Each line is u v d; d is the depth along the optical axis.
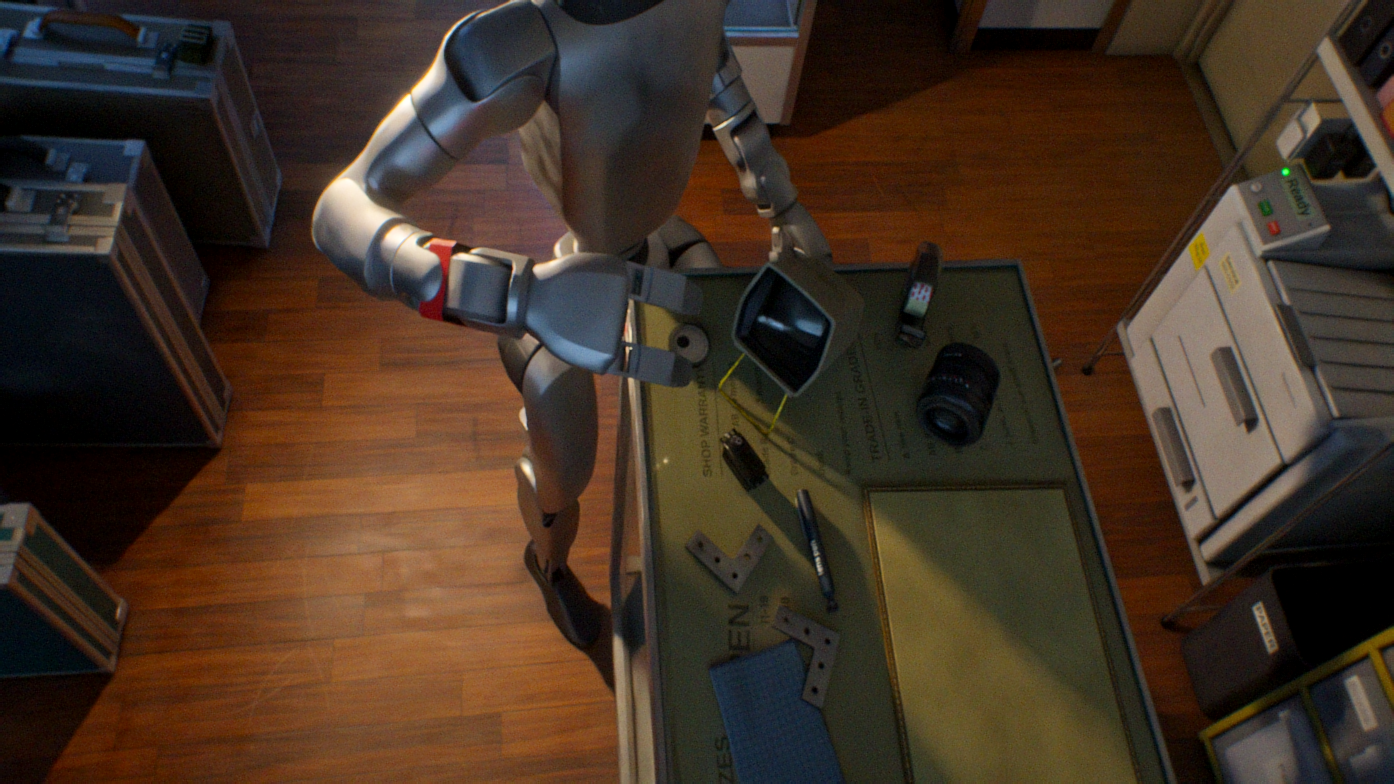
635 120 0.949
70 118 1.790
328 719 1.666
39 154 1.662
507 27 0.871
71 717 1.626
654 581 0.866
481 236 2.159
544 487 1.409
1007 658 0.861
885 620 0.866
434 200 2.190
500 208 2.200
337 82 2.315
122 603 1.686
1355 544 1.687
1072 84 2.590
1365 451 1.463
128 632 1.696
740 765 0.798
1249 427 1.619
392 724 1.673
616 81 0.911
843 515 0.914
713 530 0.893
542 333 0.802
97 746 1.610
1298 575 1.689
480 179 2.232
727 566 0.872
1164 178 2.468
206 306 2.003
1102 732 0.840
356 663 1.713
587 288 0.798
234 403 1.912
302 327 2.005
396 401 1.952
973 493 0.932
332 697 1.683
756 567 0.881
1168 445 1.793
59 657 1.588
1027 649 0.867
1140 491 2.045
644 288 0.819
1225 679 1.762
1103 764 0.828
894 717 0.833
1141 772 0.835
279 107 2.261
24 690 1.638
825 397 0.971
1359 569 1.699
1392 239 1.651
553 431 1.250
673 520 0.893
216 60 1.800
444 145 0.882
